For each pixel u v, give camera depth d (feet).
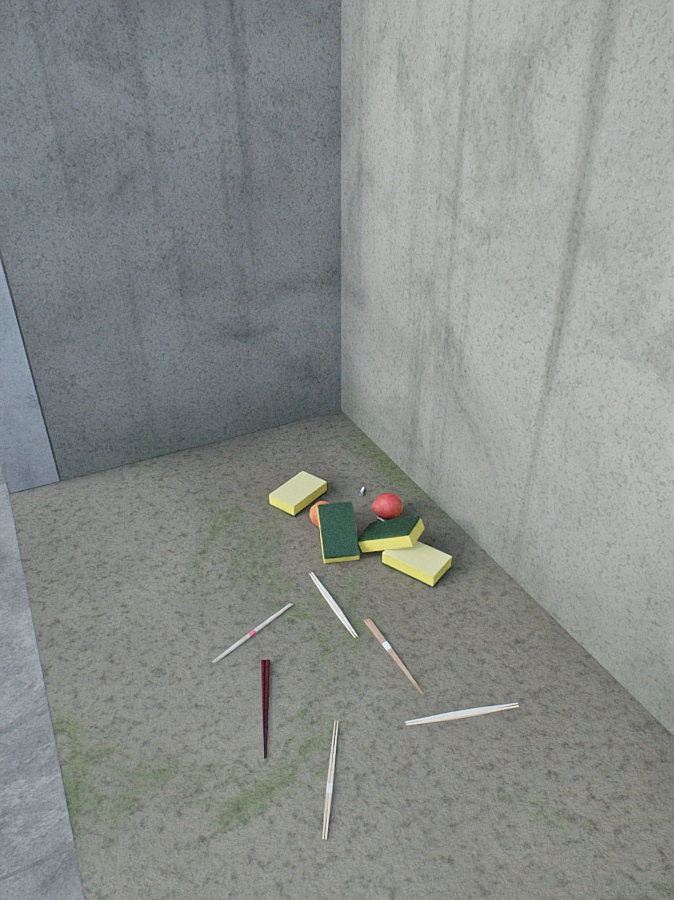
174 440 7.402
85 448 6.990
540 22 4.136
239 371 7.349
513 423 5.322
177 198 6.216
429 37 5.084
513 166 4.637
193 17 5.594
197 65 5.773
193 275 6.623
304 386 7.812
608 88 3.827
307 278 7.176
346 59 6.181
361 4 5.760
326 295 7.373
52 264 6.018
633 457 4.324
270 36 5.914
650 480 4.248
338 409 8.186
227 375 7.308
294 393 7.798
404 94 5.533
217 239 6.558
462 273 5.431
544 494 5.198
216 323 6.967
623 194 3.911
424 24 5.099
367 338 7.148
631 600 4.651
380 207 6.284
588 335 4.409
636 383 4.160
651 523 4.326
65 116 5.530
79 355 6.507
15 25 5.113
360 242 6.778
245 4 5.714
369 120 6.089
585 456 4.705
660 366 3.974
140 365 6.824
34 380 6.448
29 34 5.175
